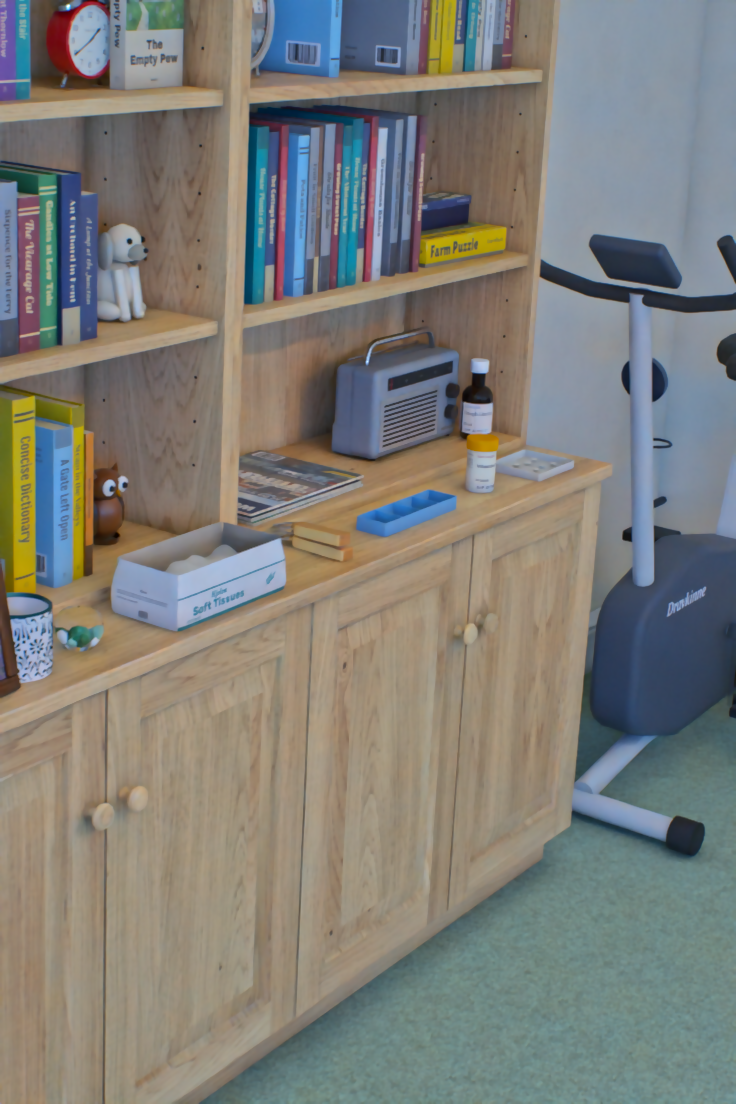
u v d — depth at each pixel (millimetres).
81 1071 2482
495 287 3366
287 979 2854
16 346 2382
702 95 4376
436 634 3010
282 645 2650
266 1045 2942
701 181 4425
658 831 3670
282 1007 2859
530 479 3219
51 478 2491
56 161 2672
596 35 3937
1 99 2264
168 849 2535
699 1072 2963
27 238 2356
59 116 2307
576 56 3888
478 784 3238
